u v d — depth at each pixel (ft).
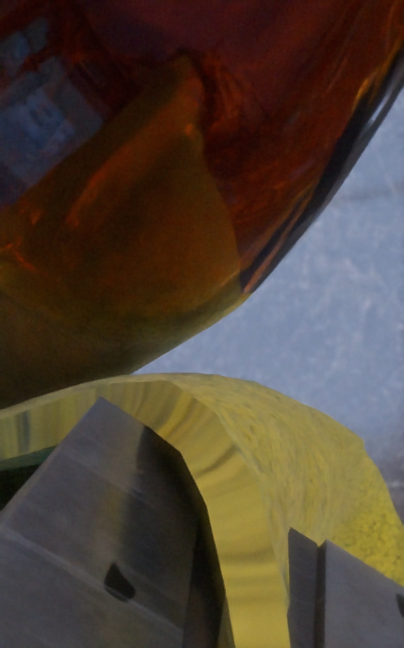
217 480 0.188
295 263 1.036
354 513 0.945
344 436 0.803
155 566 0.188
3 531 0.175
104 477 0.194
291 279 1.034
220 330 1.017
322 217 1.046
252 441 0.314
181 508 0.200
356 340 1.038
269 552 0.182
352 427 1.028
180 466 0.206
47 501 0.184
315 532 0.534
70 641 0.170
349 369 1.034
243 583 0.181
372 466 0.936
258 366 1.019
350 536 0.954
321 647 0.198
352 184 1.054
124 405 0.216
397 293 1.050
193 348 1.010
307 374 1.026
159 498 0.198
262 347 1.022
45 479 0.187
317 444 0.581
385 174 1.061
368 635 0.205
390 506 0.966
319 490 0.502
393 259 1.053
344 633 0.202
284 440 0.400
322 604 0.205
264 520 0.183
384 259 1.052
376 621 0.209
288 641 0.180
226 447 0.191
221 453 0.191
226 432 0.192
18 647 0.164
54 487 0.187
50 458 0.200
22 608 0.169
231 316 1.020
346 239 1.047
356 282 1.044
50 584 0.174
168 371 1.004
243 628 0.179
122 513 0.191
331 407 1.027
